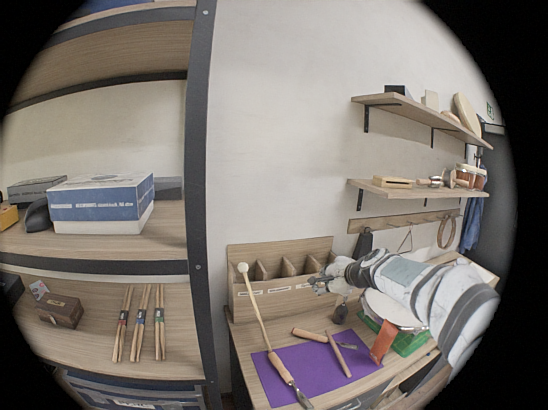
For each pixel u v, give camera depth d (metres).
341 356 0.682
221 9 0.686
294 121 0.885
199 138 0.357
